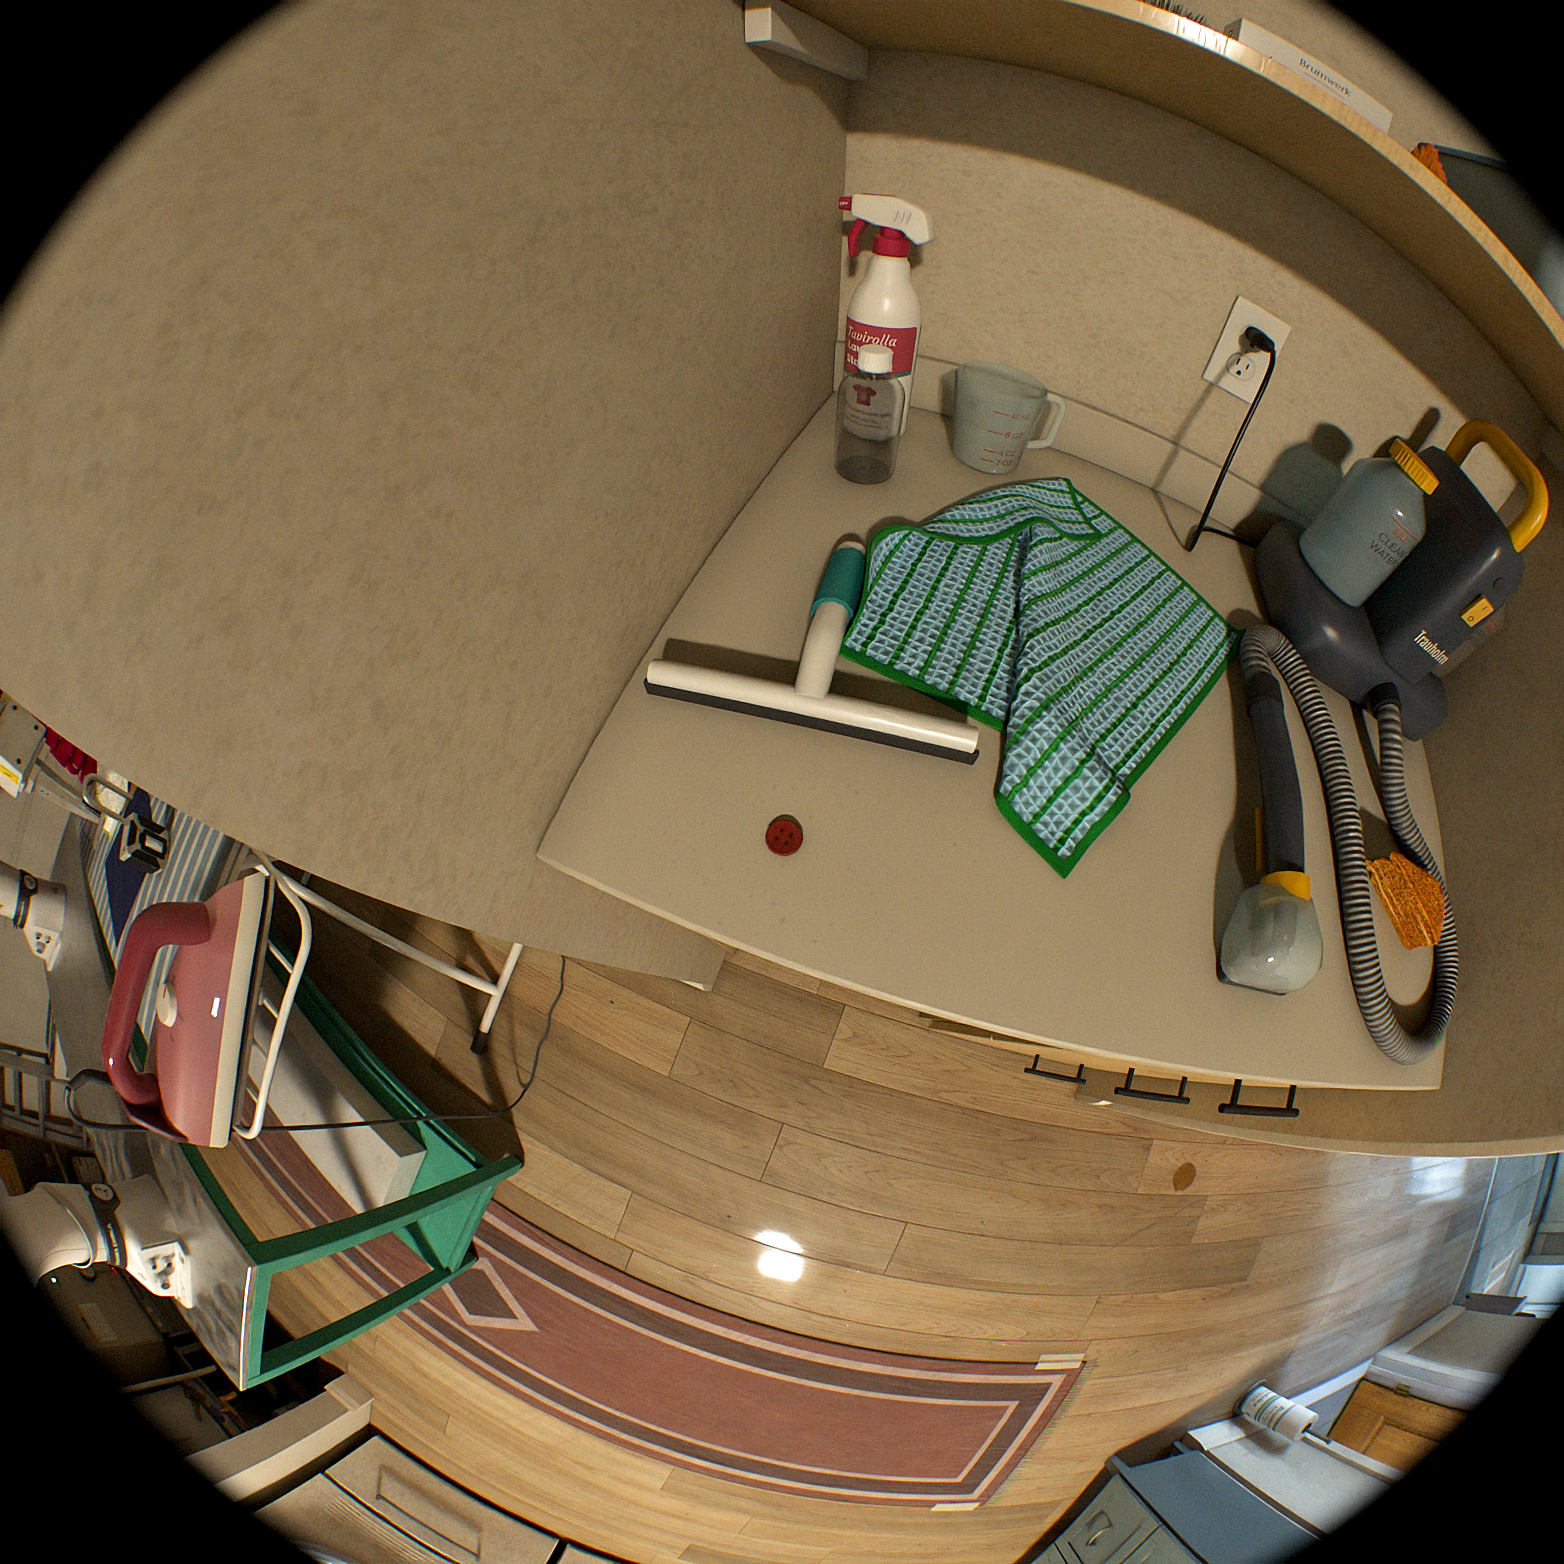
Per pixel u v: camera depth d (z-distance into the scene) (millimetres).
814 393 506
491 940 1123
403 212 70
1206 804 325
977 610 392
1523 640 179
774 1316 754
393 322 97
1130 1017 265
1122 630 389
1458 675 296
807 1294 783
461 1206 711
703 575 408
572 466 225
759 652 375
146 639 62
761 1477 472
